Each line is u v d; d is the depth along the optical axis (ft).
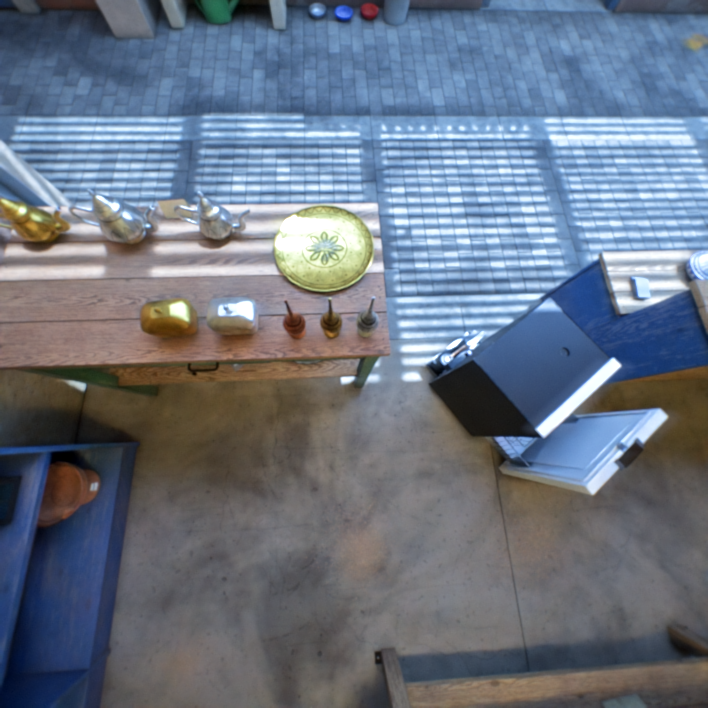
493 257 6.200
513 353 3.650
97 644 4.014
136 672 4.141
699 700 3.747
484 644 4.368
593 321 4.781
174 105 7.077
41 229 2.889
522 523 4.830
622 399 5.458
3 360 2.726
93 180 6.385
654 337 3.879
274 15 7.611
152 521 4.654
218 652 4.233
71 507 3.859
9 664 3.811
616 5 8.542
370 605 4.451
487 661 4.313
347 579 4.532
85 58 7.377
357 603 4.452
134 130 6.819
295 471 4.926
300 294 3.014
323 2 8.170
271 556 4.580
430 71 7.681
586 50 8.116
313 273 3.067
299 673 4.200
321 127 7.040
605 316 4.567
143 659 4.183
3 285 2.929
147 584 4.426
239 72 7.435
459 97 7.456
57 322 2.843
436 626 4.408
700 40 8.411
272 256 3.123
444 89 7.511
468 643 4.364
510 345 3.677
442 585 4.554
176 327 2.581
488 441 5.168
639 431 3.457
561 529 4.826
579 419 4.600
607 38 8.295
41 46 7.441
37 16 7.730
